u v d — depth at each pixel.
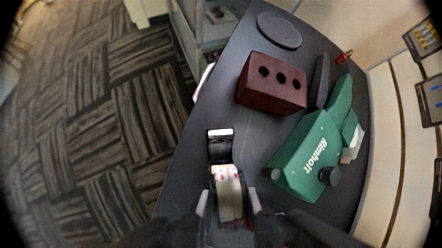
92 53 0.900
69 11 0.920
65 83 0.799
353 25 0.298
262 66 0.144
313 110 0.178
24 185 0.469
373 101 0.236
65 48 0.843
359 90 0.249
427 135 0.083
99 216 0.683
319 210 0.177
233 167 0.122
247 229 0.157
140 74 0.945
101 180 0.752
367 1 0.199
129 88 0.913
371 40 0.258
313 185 0.134
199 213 0.082
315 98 0.175
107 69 0.905
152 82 0.950
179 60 1.013
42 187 0.562
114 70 0.914
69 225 0.574
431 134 0.075
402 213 0.088
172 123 0.923
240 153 0.175
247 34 0.213
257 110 0.189
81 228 0.606
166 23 1.068
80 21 0.929
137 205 0.774
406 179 0.106
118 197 0.756
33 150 0.596
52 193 0.591
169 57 1.006
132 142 0.853
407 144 0.123
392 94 0.177
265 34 0.213
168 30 1.055
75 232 0.576
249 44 0.209
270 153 0.181
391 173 0.143
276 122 0.190
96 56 0.903
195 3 0.553
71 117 0.773
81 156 0.745
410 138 0.119
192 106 0.964
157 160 0.862
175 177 0.158
